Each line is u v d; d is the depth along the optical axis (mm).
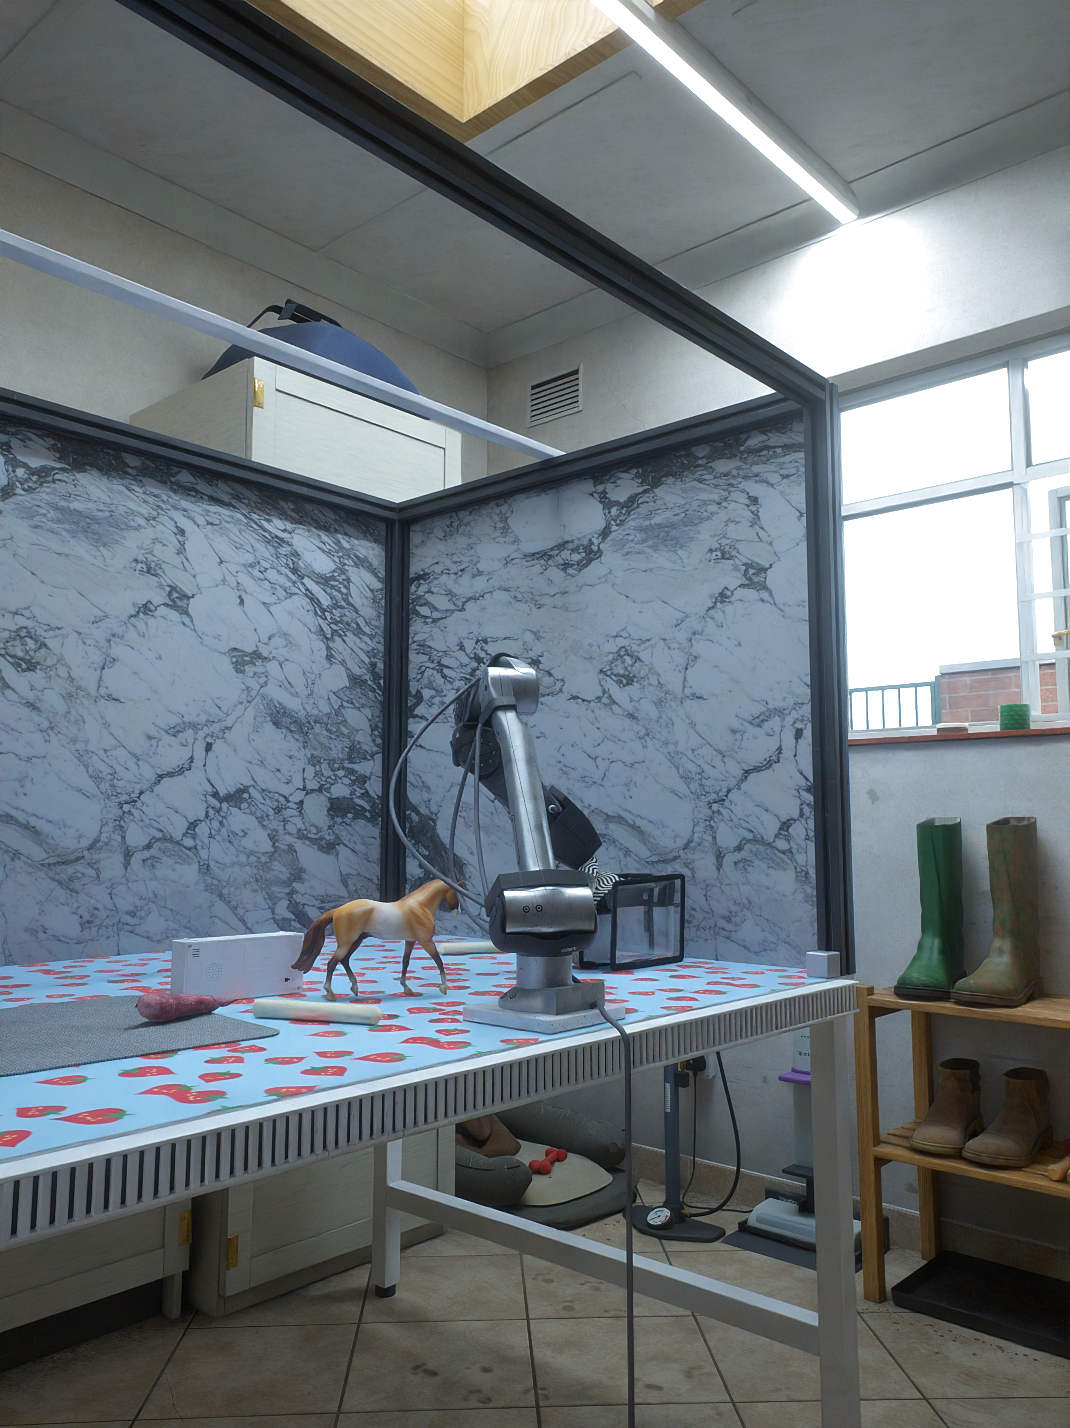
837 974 1662
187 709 2071
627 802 2011
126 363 2731
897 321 2739
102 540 1970
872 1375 1951
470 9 2528
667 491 2009
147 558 2033
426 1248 2522
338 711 2336
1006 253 2574
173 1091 939
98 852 1923
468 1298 2258
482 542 2318
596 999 1270
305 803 2256
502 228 1260
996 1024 2446
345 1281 2342
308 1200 2319
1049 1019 2066
